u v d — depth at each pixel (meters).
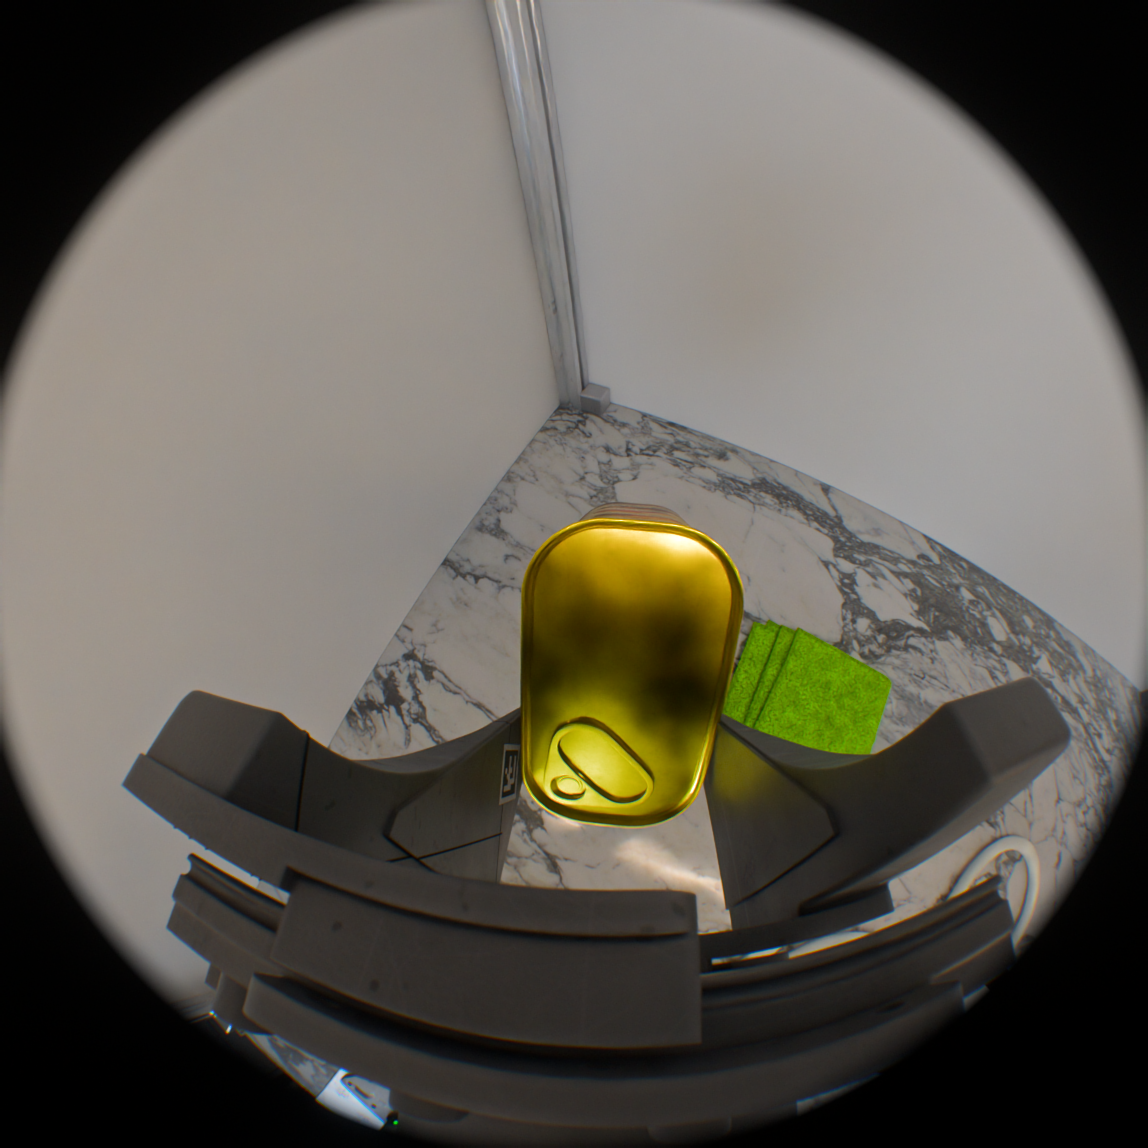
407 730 0.350
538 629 0.110
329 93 0.091
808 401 0.347
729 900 0.079
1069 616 0.263
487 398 0.377
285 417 0.200
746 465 0.442
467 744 0.090
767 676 0.327
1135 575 0.144
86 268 0.051
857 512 0.400
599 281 0.353
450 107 0.154
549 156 0.226
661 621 0.105
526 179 0.249
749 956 0.213
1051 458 0.188
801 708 0.306
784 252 0.236
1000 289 0.135
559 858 0.288
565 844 0.293
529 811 0.309
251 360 0.161
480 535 0.437
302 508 0.240
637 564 0.102
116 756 0.127
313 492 0.244
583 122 0.201
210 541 0.181
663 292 0.331
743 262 0.264
